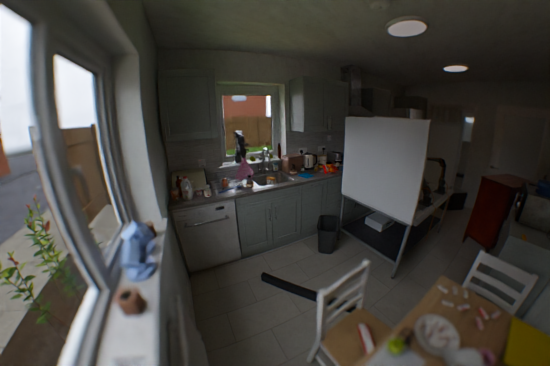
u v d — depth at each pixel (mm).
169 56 1692
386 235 2005
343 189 2151
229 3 1035
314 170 2441
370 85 3111
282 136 2622
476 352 327
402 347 457
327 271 1830
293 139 2606
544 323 359
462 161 4662
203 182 1881
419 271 1609
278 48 1975
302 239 2425
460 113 4488
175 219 1549
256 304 1466
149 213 1127
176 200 1608
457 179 4226
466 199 2750
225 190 1818
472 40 1102
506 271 625
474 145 2541
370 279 1643
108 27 541
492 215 1463
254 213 1933
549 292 454
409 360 436
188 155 2029
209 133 1775
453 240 1956
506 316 427
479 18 780
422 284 1438
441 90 2939
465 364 328
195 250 1700
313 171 2446
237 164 2317
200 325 1224
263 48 1962
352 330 825
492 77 1868
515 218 902
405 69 2444
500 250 889
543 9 402
